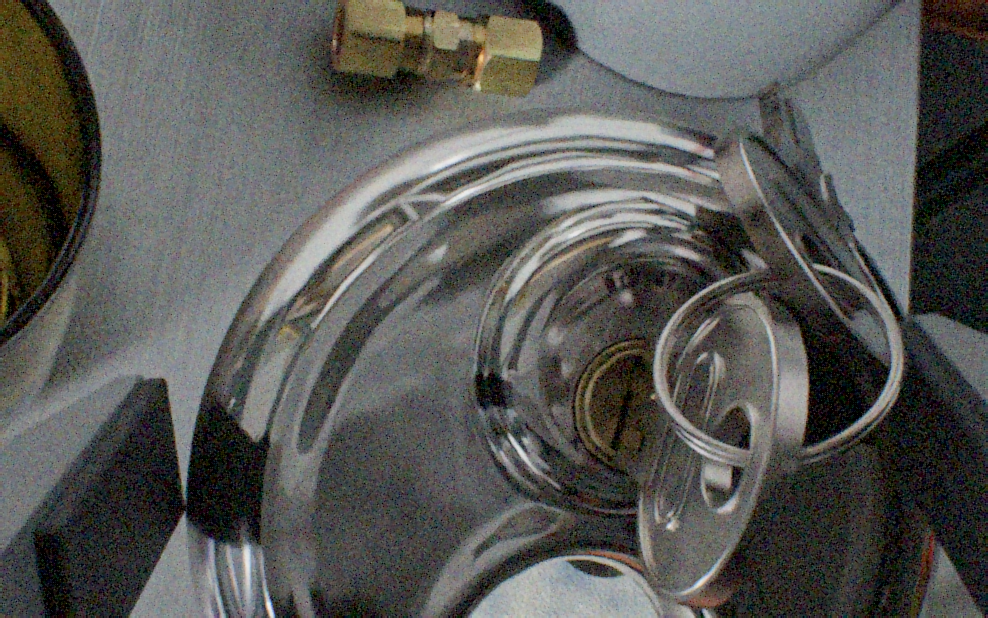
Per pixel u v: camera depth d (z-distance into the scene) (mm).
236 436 133
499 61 334
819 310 113
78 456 118
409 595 134
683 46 341
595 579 295
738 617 140
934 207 473
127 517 123
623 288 132
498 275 134
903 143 378
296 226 326
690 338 123
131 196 317
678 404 123
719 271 134
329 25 341
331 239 134
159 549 131
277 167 328
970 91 683
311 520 131
